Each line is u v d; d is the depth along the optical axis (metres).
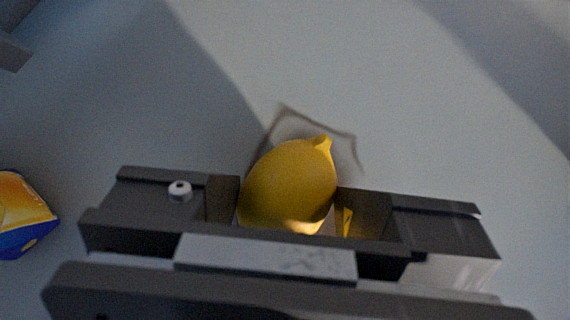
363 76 0.218
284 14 0.223
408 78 0.218
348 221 0.149
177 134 0.217
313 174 0.167
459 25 0.220
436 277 0.092
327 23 0.222
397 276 0.085
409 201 0.099
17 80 0.222
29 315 0.210
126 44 0.223
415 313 0.069
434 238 0.091
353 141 0.214
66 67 0.223
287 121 0.217
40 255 0.213
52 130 0.219
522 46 0.218
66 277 0.068
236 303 0.067
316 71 0.219
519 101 0.215
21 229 0.187
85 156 0.217
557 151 0.212
